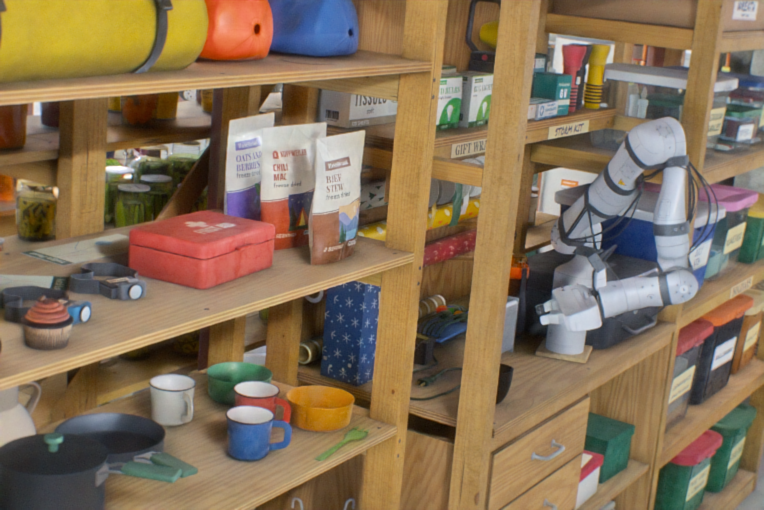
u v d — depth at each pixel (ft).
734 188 13.360
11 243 9.063
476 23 11.030
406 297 7.919
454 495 8.743
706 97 11.100
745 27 11.810
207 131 9.221
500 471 8.880
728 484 14.907
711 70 11.041
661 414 11.771
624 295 9.157
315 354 9.614
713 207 12.213
